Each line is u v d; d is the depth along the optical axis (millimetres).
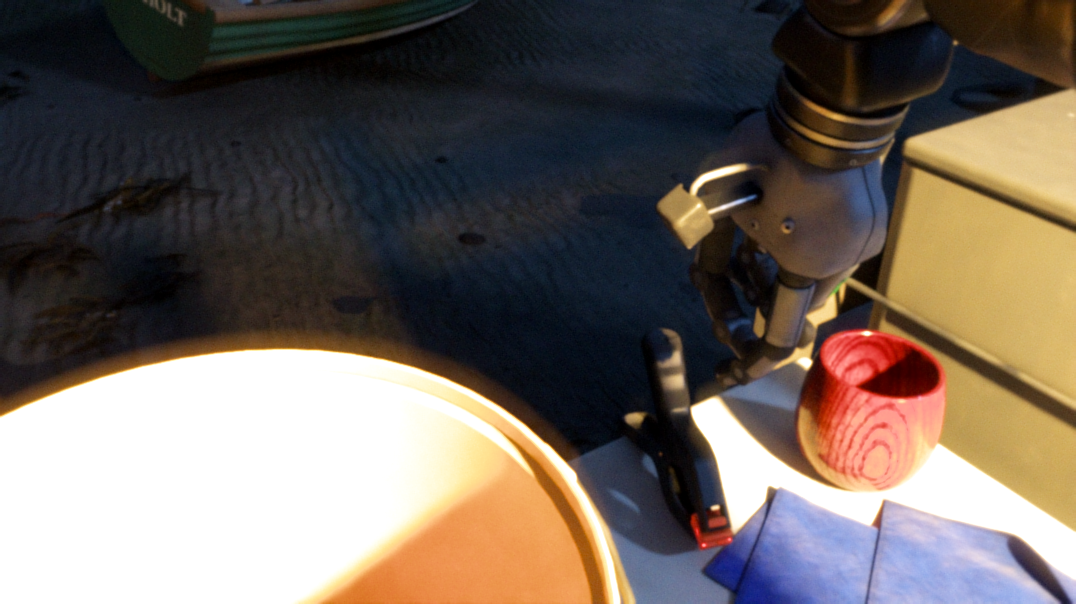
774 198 415
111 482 378
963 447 825
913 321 819
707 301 498
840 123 379
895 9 324
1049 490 761
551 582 335
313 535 424
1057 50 277
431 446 381
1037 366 734
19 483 350
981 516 647
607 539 328
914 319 817
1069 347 705
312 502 415
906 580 587
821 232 411
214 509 408
